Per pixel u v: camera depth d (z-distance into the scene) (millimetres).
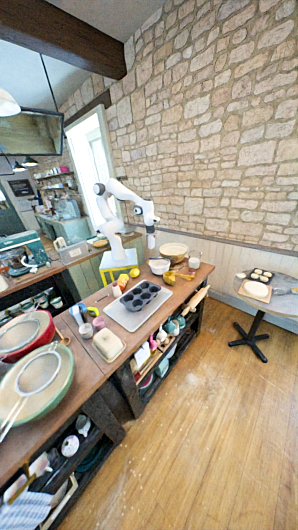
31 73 1990
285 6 973
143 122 1940
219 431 1167
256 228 1623
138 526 881
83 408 712
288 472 986
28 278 1482
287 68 1070
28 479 549
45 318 904
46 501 686
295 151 1212
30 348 703
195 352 1687
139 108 1889
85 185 3554
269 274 1417
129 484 1004
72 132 3043
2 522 500
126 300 1085
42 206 5519
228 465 1031
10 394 611
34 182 5891
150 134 1942
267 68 1123
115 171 2638
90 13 1352
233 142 1438
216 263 2070
